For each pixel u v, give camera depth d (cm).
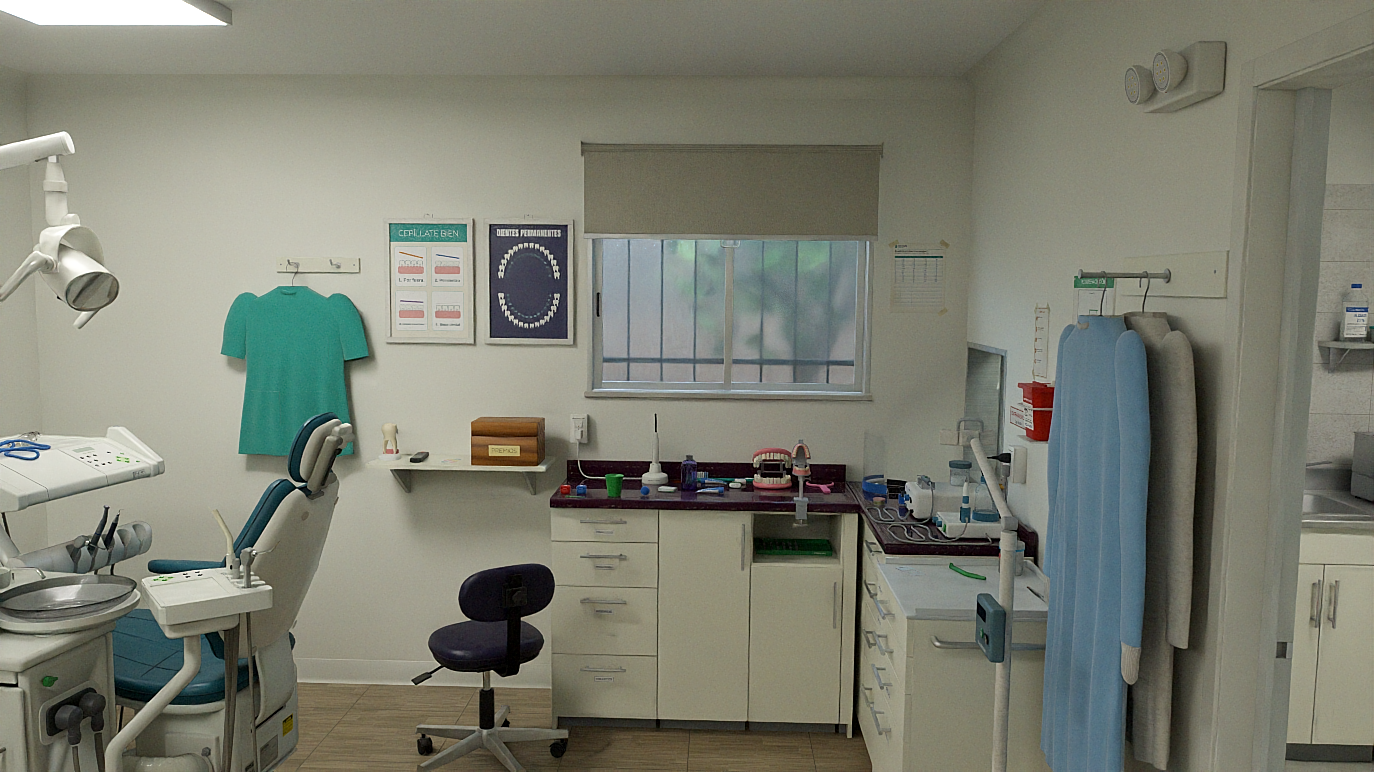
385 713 413.4
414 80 415.9
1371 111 405.9
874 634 301.9
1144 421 205.0
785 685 392.4
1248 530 201.3
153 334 433.4
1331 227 410.8
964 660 270.3
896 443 425.9
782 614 389.7
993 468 421.3
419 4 307.6
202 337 432.7
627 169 414.7
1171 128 231.3
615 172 415.0
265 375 423.9
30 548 432.8
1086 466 227.3
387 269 424.8
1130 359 207.8
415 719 408.0
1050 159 316.4
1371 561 365.5
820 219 413.7
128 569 443.9
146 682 283.3
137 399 436.4
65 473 307.0
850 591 387.8
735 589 389.5
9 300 417.9
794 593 388.7
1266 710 201.2
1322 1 173.5
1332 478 416.9
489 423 406.0
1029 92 339.1
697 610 390.8
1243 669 204.0
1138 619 206.5
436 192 423.1
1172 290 225.9
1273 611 199.2
